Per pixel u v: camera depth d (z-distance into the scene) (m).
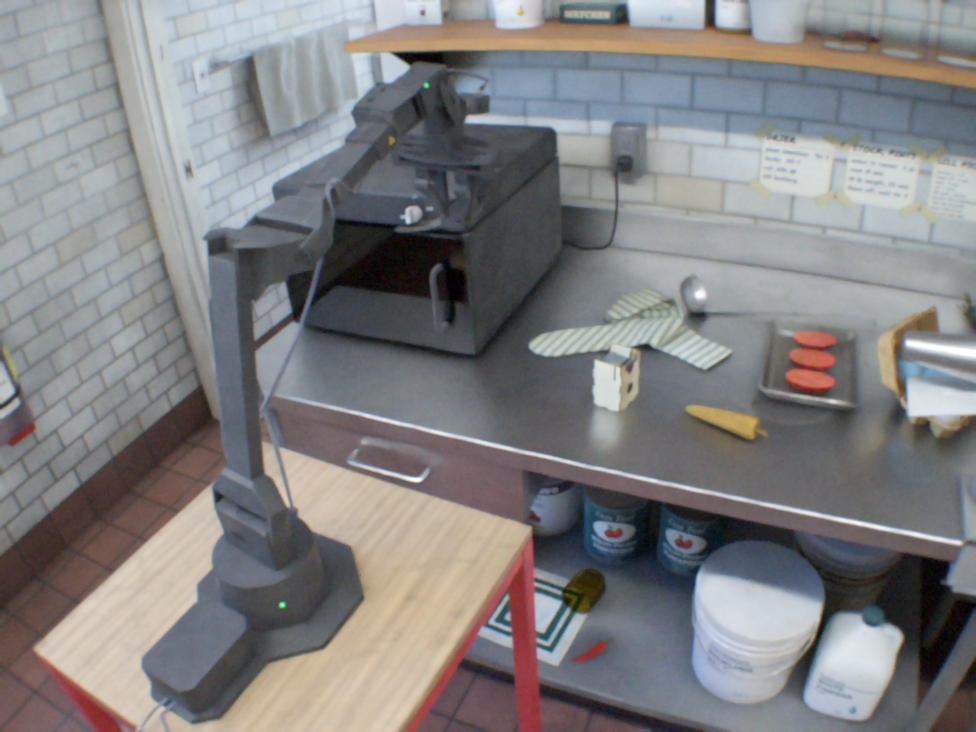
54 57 1.880
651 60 1.476
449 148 0.942
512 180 1.323
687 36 1.234
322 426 1.296
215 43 2.451
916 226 1.408
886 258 1.419
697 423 1.123
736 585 1.348
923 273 1.397
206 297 2.532
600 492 1.701
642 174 1.585
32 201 1.931
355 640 0.824
